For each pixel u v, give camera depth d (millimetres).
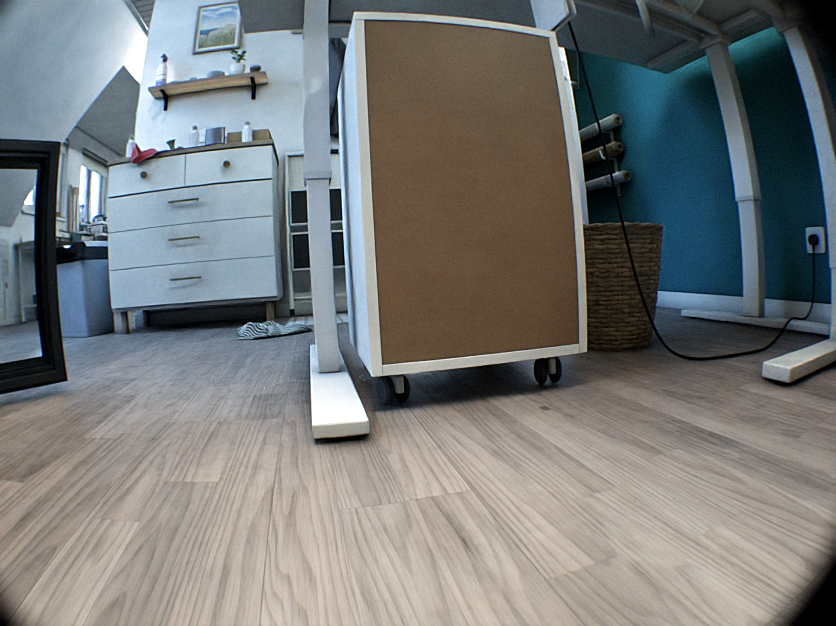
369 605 259
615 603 224
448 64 678
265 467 503
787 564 188
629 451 465
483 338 714
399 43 661
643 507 339
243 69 2290
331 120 2418
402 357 693
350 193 816
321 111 838
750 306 1135
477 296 708
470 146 692
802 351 617
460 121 687
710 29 999
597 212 2316
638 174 1924
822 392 480
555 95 714
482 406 707
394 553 325
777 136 1069
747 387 599
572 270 736
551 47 707
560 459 476
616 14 1054
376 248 676
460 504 401
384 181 672
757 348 849
